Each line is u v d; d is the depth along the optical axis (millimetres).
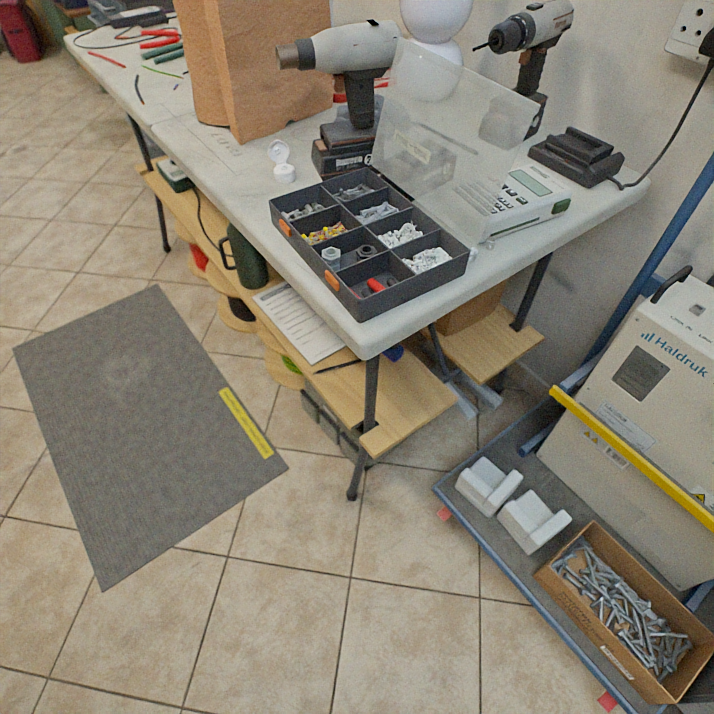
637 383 832
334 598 1122
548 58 947
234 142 928
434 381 1095
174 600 1117
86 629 1075
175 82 1125
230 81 822
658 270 969
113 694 997
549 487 1145
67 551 1187
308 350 1145
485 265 690
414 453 1368
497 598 1121
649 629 937
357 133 789
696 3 682
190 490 1291
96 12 1758
